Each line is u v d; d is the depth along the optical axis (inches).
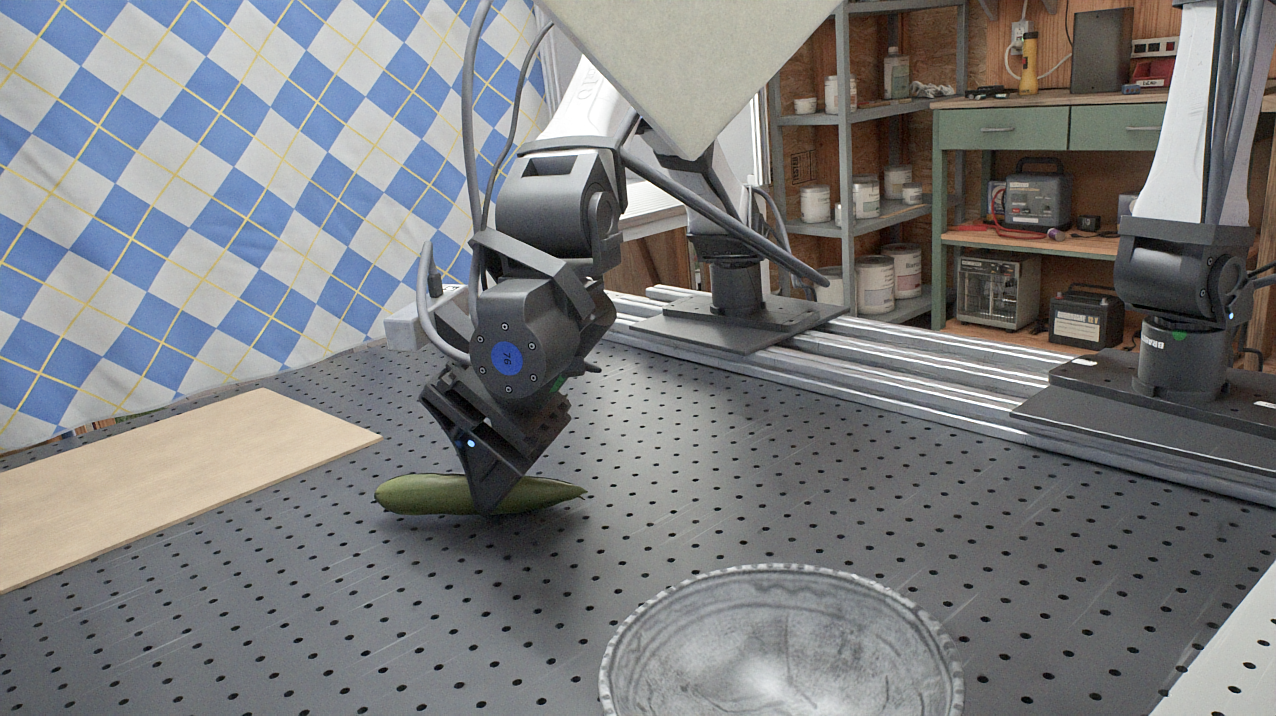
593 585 24.33
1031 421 28.63
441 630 23.03
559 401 27.95
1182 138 25.52
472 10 50.54
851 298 119.76
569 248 23.70
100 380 41.54
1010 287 125.24
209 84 41.65
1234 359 105.09
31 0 36.76
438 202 50.59
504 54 51.98
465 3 50.19
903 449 30.42
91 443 38.62
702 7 18.42
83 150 38.95
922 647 17.66
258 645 23.20
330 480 32.75
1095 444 28.09
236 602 25.33
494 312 21.96
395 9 47.04
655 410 36.12
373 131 47.90
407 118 48.69
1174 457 26.16
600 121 25.18
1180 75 25.56
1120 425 27.27
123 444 38.10
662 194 99.65
